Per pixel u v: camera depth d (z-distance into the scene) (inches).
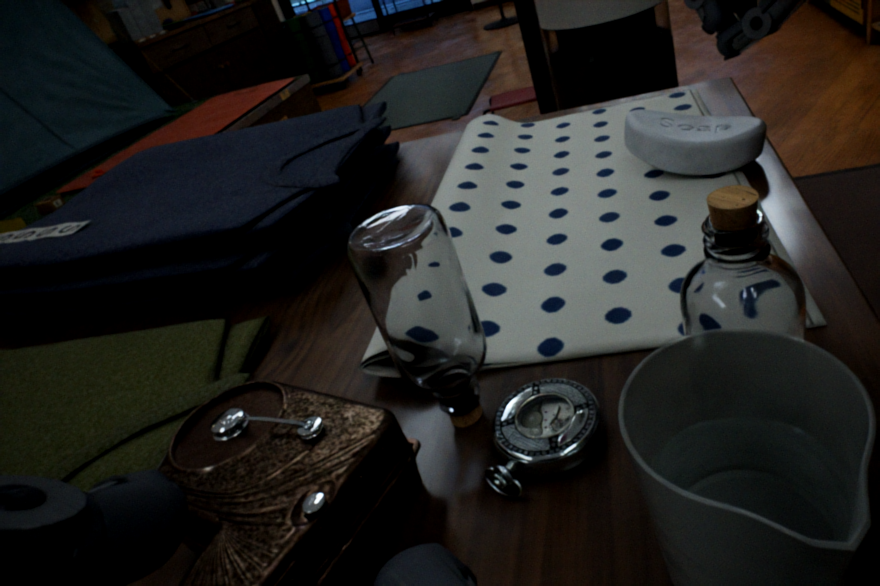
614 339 11.76
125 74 120.03
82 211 21.12
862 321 10.66
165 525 3.42
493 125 22.67
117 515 3.21
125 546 3.20
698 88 22.69
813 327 10.83
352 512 8.45
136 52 134.91
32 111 101.35
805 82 104.56
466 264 14.66
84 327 18.17
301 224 17.73
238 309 16.75
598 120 22.21
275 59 189.17
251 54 173.83
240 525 8.09
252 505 8.34
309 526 7.87
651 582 7.73
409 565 3.60
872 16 109.78
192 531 8.84
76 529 2.99
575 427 9.57
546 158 20.29
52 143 101.08
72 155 102.15
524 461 9.35
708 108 20.77
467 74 169.64
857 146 81.13
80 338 17.61
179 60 145.82
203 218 17.17
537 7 44.63
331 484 8.36
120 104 115.45
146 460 11.85
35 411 13.91
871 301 55.67
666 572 7.79
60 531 2.86
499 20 223.98
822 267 12.17
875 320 10.61
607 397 10.61
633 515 8.58
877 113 87.91
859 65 105.08
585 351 11.67
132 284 17.23
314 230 19.11
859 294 11.26
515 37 197.53
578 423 9.63
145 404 13.25
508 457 9.52
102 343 15.61
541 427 9.93
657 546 8.12
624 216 15.74
